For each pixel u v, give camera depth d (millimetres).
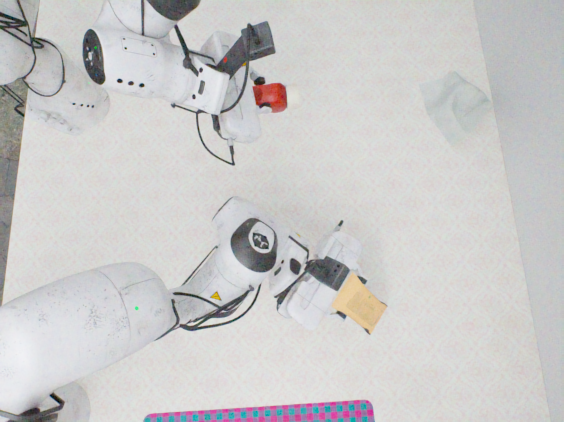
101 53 496
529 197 907
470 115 1008
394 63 1073
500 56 998
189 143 1024
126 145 1024
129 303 407
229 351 902
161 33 561
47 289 379
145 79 535
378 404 872
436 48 1083
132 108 1049
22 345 334
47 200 991
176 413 871
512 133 962
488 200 980
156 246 961
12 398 347
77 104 955
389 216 972
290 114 1040
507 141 985
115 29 521
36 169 1011
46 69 810
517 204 954
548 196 843
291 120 1036
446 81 1050
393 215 973
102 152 1020
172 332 913
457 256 948
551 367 853
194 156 1015
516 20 925
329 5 1119
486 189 986
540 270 879
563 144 792
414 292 929
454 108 1027
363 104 1045
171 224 973
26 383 340
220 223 661
